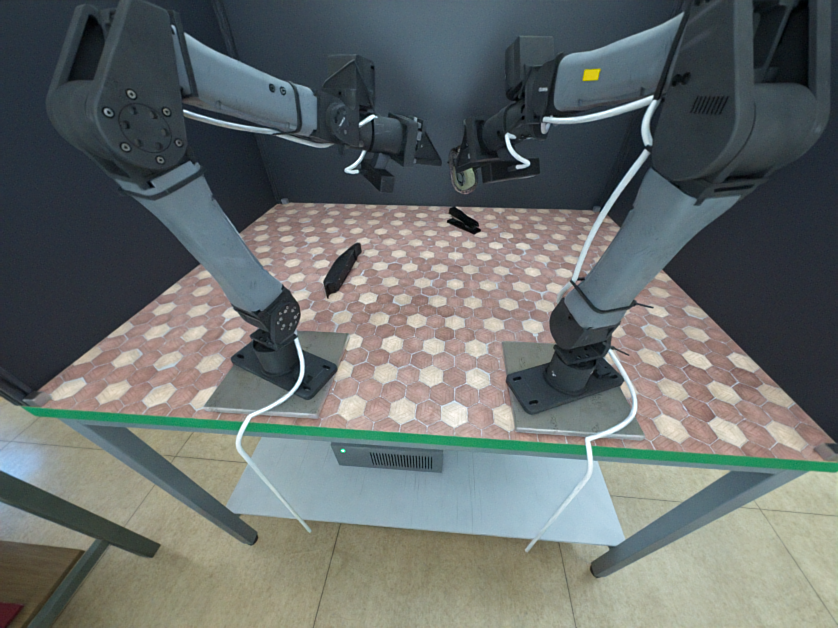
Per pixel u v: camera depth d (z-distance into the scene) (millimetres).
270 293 426
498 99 934
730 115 201
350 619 924
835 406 438
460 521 925
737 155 213
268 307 435
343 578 997
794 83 217
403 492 987
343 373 536
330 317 654
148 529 1103
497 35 841
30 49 480
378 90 942
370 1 816
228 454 1315
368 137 510
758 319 551
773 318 526
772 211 535
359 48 881
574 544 1067
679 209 256
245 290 395
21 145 475
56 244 523
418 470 1033
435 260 843
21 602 770
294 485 1004
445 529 909
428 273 791
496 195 1121
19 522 1120
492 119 520
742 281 584
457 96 937
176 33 262
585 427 442
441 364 551
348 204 1181
